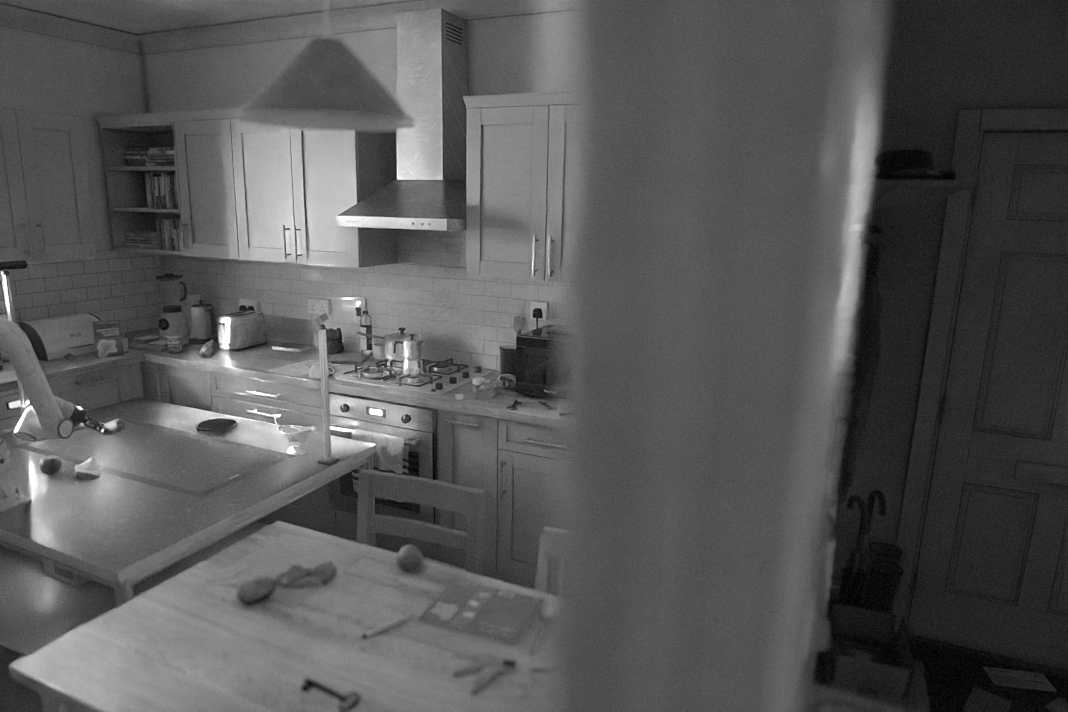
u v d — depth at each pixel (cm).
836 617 206.2
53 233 350.8
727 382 36.8
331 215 340.2
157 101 418.8
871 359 207.4
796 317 34.8
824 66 32.2
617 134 36.8
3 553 295.2
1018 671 267.9
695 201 34.6
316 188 340.9
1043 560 264.5
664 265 35.9
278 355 375.9
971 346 261.3
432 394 307.5
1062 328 248.8
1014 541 267.8
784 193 33.9
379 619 169.1
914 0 247.6
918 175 191.1
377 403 312.2
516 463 292.6
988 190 249.6
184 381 370.9
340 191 335.2
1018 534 266.7
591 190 37.9
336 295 388.1
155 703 138.7
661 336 36.6
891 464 280.7
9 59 351.2
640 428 38.1
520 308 341.9
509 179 297.3
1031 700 252.1
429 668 151.7
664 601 39.5
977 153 248.6
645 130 36.1
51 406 248.9
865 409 209.1
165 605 172.3
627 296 38.2
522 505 296.3
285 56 373.0
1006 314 254.8
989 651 278.7
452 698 142.7
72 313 395.2
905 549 282.8
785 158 33.6
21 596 264.1
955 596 280.2
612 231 37.9
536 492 292.1
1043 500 260.8
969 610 279.0
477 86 330.0
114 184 406.3
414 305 367.6
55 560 207.2
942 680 262.7
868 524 221.8
